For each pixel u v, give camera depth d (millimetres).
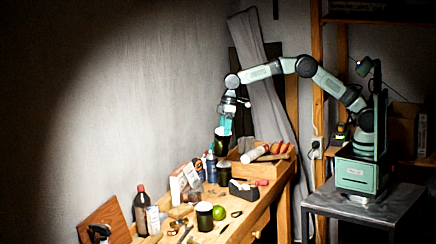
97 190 3102
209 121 4064
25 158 2653
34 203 2720
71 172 2920
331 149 3858
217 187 3625
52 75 2748
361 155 3228
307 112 4363
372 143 3260
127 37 3210
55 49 2753
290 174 3835
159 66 3492
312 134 4402
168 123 3631
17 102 2575
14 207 2618
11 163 2584
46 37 2691
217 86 4111
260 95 4143
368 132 3254
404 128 3638
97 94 3038
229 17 4131
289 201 3873
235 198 3500
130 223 3383
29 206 2695
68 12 2802
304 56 3174
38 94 2686
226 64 4199
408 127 3627
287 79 4316
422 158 3668
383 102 3116
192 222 3307
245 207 3406
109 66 3101
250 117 4301
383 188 3292
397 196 3356
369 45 4052
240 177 3713
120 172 3263
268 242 4505
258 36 4156
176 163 3750
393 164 3319
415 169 4205
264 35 4298
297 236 4242
